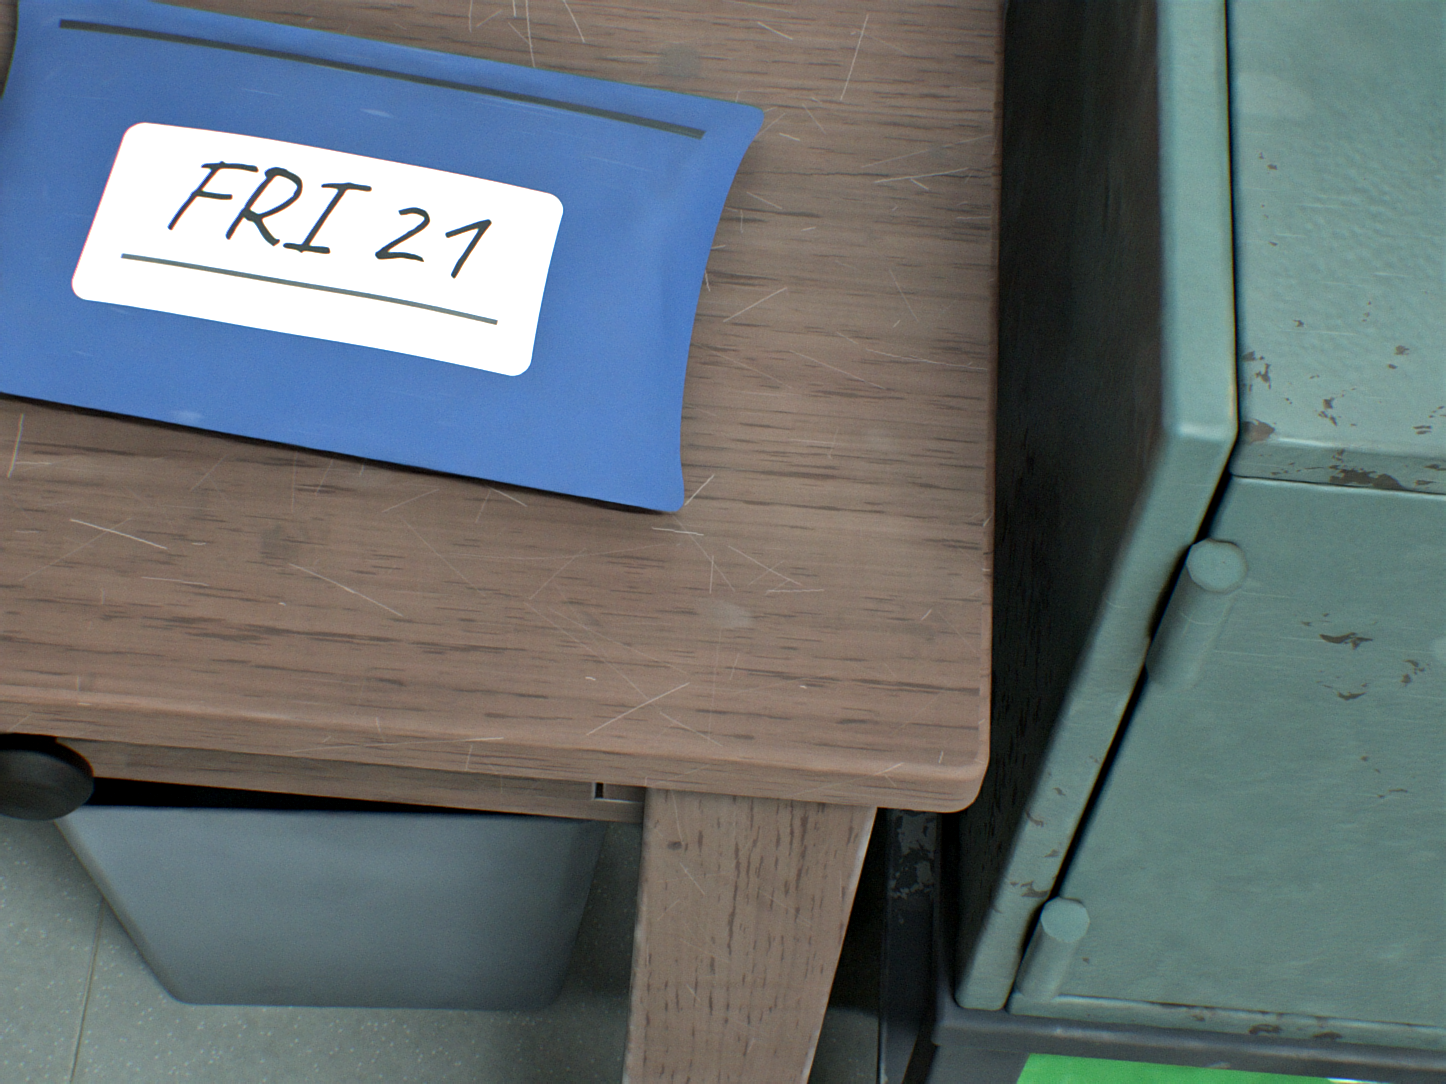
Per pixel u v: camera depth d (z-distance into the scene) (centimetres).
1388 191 61.2
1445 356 59.1
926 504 69.4
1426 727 68.6
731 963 82.3
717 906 78.6
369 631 66.9
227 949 131.3
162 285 68.7
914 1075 97.0
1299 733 69.4
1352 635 64.9
